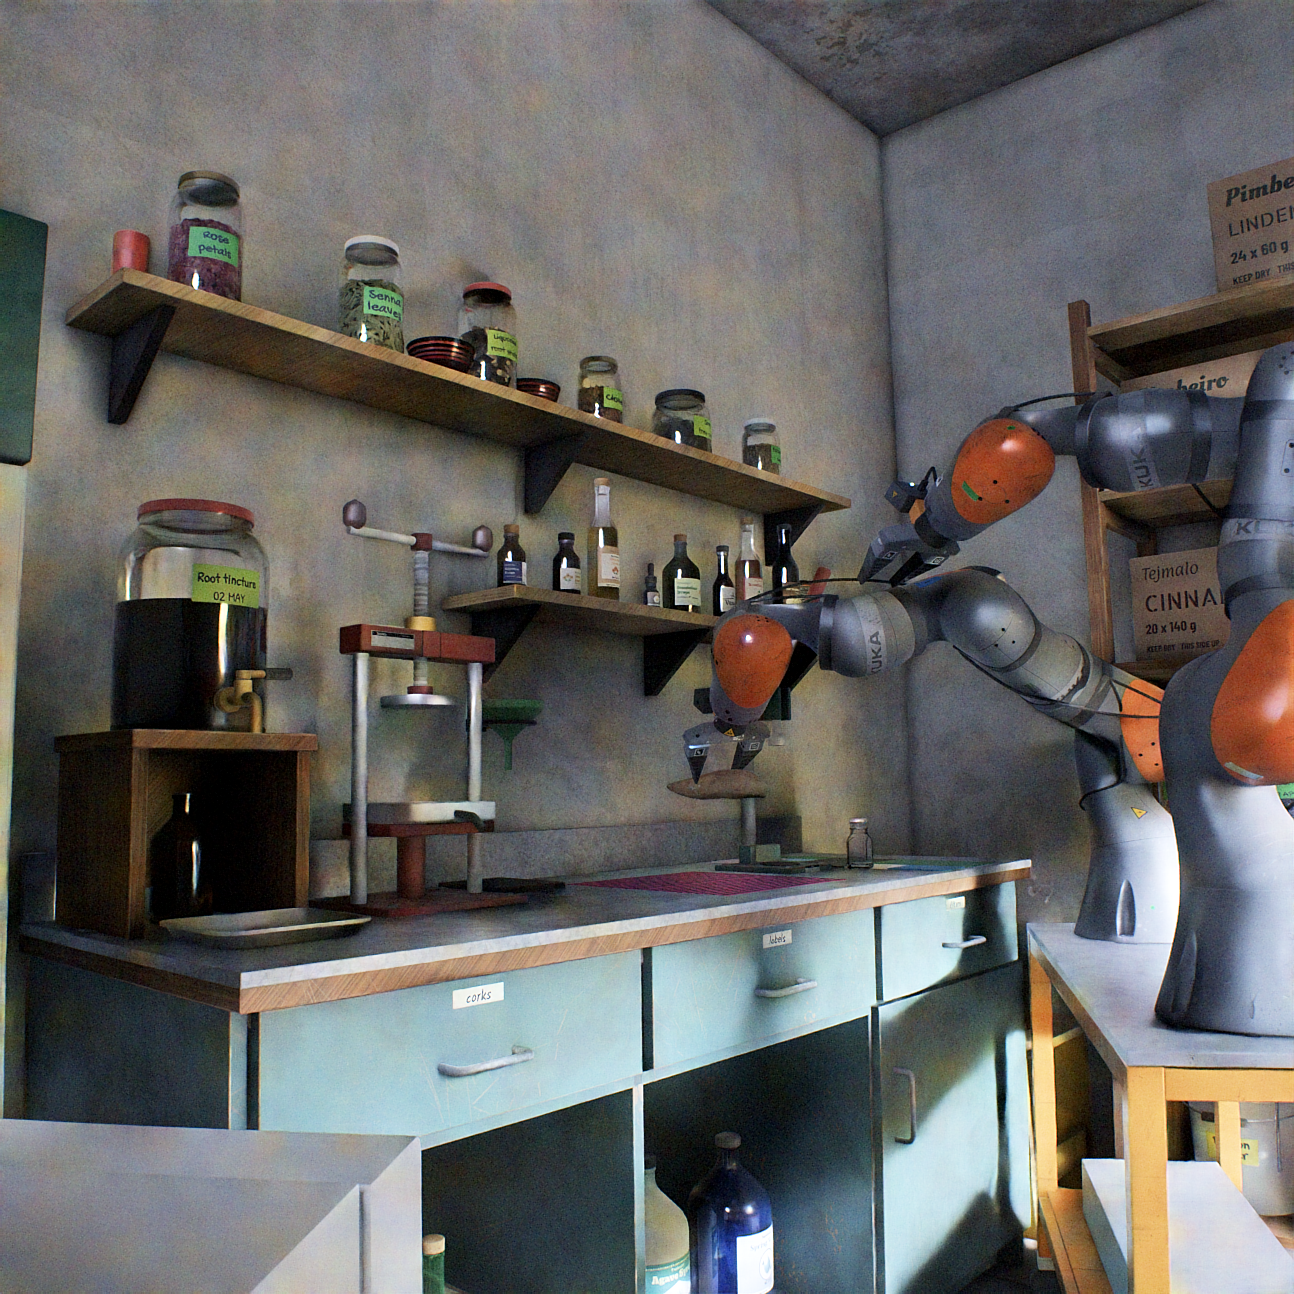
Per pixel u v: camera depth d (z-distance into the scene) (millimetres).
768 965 1713
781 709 2264
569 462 2149
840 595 3045
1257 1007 1222
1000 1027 2270
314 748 1487
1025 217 3126
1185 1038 1221
